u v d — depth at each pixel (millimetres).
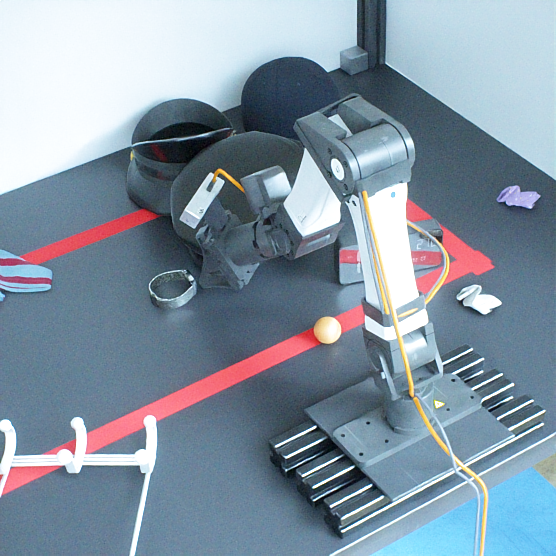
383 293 1677
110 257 2199
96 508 1793
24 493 1818
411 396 1754
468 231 2214
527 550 2550
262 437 1880
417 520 1805
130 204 2308
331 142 1626
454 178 2328
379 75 2594
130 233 2246
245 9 2426
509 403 1854
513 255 2162
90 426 1909
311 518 1765
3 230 2266
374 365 1761
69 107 2330
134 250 2211
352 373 1970
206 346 2027
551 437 1862
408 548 2565
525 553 2545
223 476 1827
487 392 1872
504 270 2135
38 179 2373
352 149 1616
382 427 1806
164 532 1757
